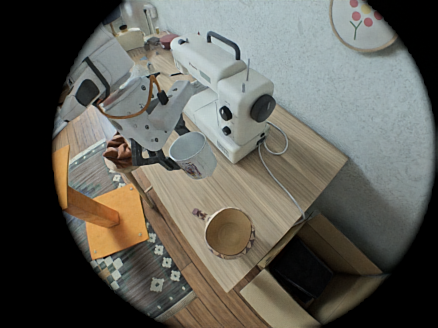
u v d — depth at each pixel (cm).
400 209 54.6
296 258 95.3
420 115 35.9
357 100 48.3
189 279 95.8
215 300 90.4
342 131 58.5
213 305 88.8
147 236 106.2
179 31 105.6
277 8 49.8
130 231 106.8
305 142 64.3
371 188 61.2
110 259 96.1
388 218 61.2
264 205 50.4
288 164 58.6
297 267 92.9
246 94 37.0
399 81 36.4
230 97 38.2
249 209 49.5
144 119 25.0
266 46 62.6
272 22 54.4
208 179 54.0
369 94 44.5
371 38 35.2
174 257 102.1
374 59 38.4
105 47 17.8
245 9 58.9
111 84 19.7
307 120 68.4
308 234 98.3
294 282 89.2
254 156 59.6
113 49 18.9
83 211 78.1
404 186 49.4
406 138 42.1
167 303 86.6
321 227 82.7
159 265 98.3
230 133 48.5
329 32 43.0
